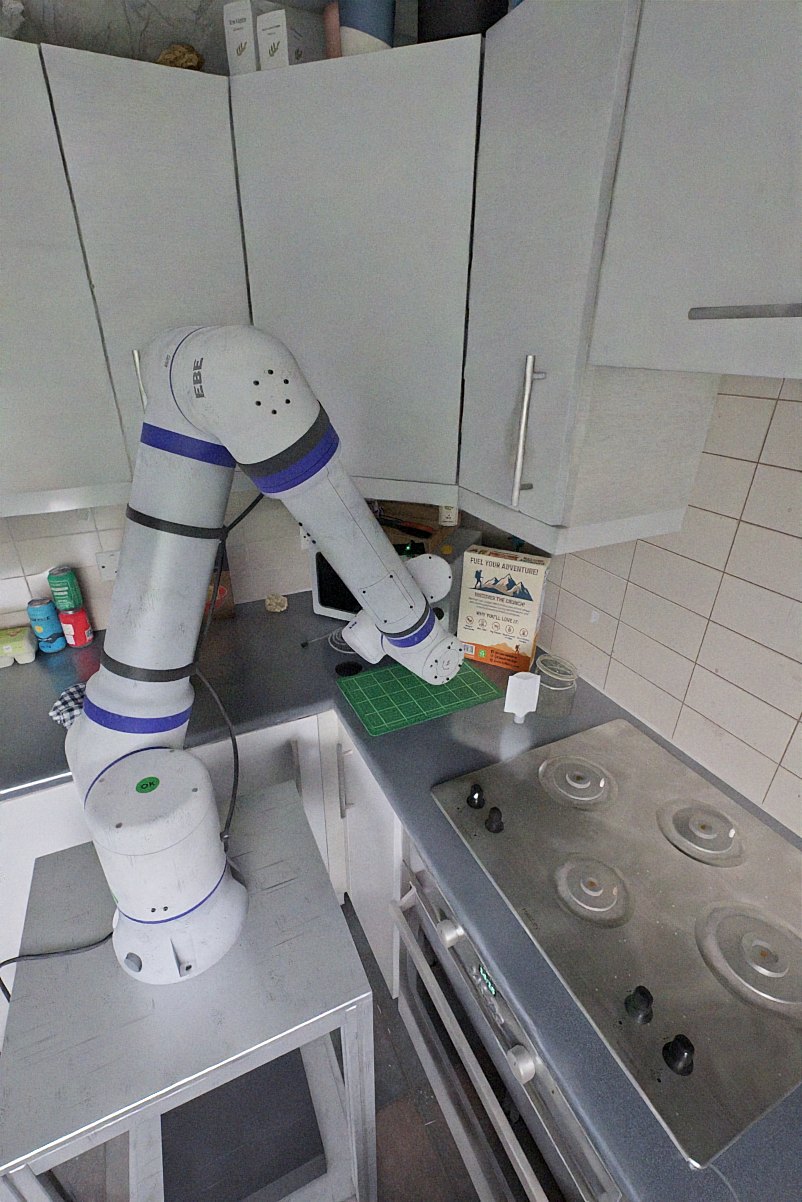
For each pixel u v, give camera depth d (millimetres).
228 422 600
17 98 879
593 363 768
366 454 1203
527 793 1023
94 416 1107
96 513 1475
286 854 947
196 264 1077
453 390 1081
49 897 874
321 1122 1179
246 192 1053
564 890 842
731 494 945
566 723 1220
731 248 573
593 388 810
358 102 930
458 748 1146
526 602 1318
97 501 1180
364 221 1005
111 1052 686
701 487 993
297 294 1104
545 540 941
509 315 908
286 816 1021
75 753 829
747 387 887
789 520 868
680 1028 677
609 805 997
